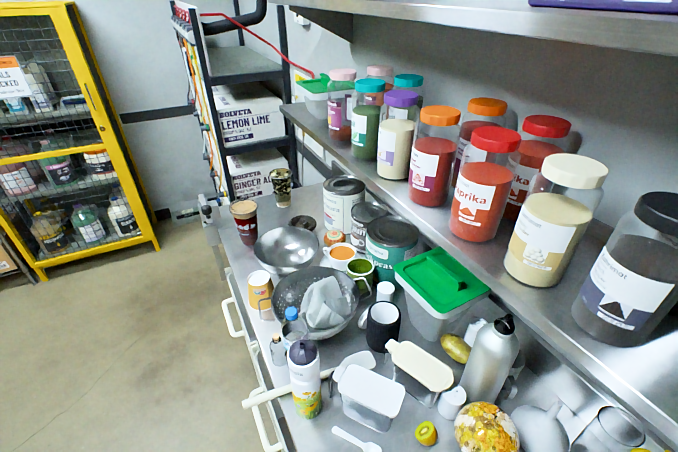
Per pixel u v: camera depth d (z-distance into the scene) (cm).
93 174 229.1
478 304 96.0
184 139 276.6
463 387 77.0
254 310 101.5
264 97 202.2
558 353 77.8
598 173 43.5
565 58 61.1
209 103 177.1
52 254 231.7
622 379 41.0
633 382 40.6
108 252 265.5
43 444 154.7
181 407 168.0
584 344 44.9
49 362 188.4
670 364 42.5
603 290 42.5
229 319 129.2
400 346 80.0
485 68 76.4
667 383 40.5
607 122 57.9
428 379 73.4
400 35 98.8
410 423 75.2
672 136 50.8
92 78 194.3
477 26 45.7
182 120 268.7
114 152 216.4
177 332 204.2
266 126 200.9
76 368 185.3
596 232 63.1
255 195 221.0
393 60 104.7
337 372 73.9
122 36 226.5
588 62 58.1
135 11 223.0
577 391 74.6
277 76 185.4
